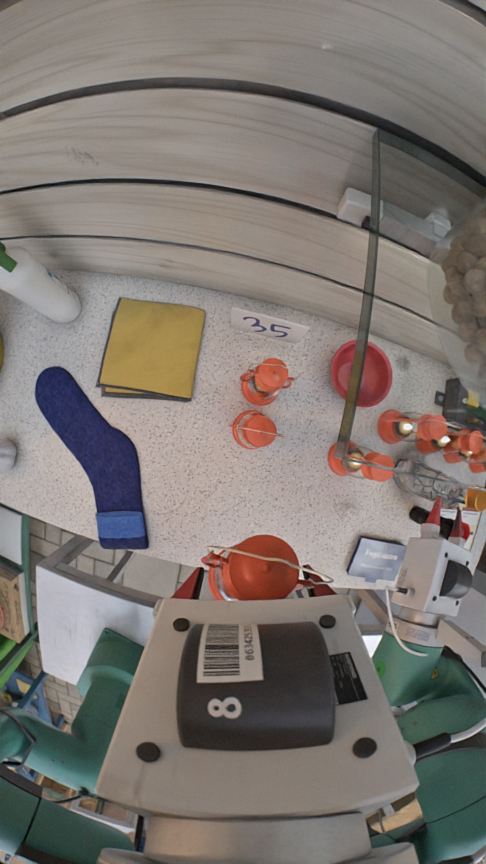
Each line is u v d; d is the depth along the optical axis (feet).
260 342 1.374
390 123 0.324
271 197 0.677
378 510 1.429
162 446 1.348
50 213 0.759
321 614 0.296
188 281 1.295
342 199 0.533
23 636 3.052
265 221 0.757
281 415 1.385
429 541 0.880
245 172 0.560
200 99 0.336
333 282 1.039
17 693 3.211
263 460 1.382
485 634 1.709
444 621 0.702
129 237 0.999
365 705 0.165
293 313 1.383
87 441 1.301
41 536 4.053
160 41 0.175
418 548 0.912
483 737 0.296
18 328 1.278
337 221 0.684
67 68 0.189
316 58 0.204
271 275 1.093
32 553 4.037
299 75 0.251
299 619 0.292
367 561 1.385
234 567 0.387
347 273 0.932
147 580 4.197
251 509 1.381
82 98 0.291
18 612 3.012
